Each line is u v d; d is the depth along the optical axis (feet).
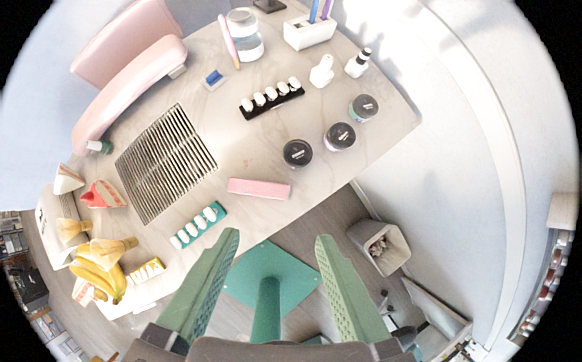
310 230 3.508
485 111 0.512
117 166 0.983
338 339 3.466
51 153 1.539
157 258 0.955
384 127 1.038
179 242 0.885
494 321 0.580
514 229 0.505
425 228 1.887
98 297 0.809
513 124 0.386
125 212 0.976
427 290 2.690
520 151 0.395
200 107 1.008
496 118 0.460
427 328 3.215
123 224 0.973
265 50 1.027
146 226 0.981
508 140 0.434
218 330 3.386
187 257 0.986
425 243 2.051
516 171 0.434
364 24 0.888
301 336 3.444
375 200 2.969
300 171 1.016
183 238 0.878
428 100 0.931
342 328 0.187
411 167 1.582
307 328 3.454
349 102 1.034
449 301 1.866
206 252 0.308
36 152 1.108
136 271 0.861
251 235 1.001
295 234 3.498
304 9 1.047
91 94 1.696
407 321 3.531
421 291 2.670
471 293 1.205
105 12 0.724
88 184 0.965
